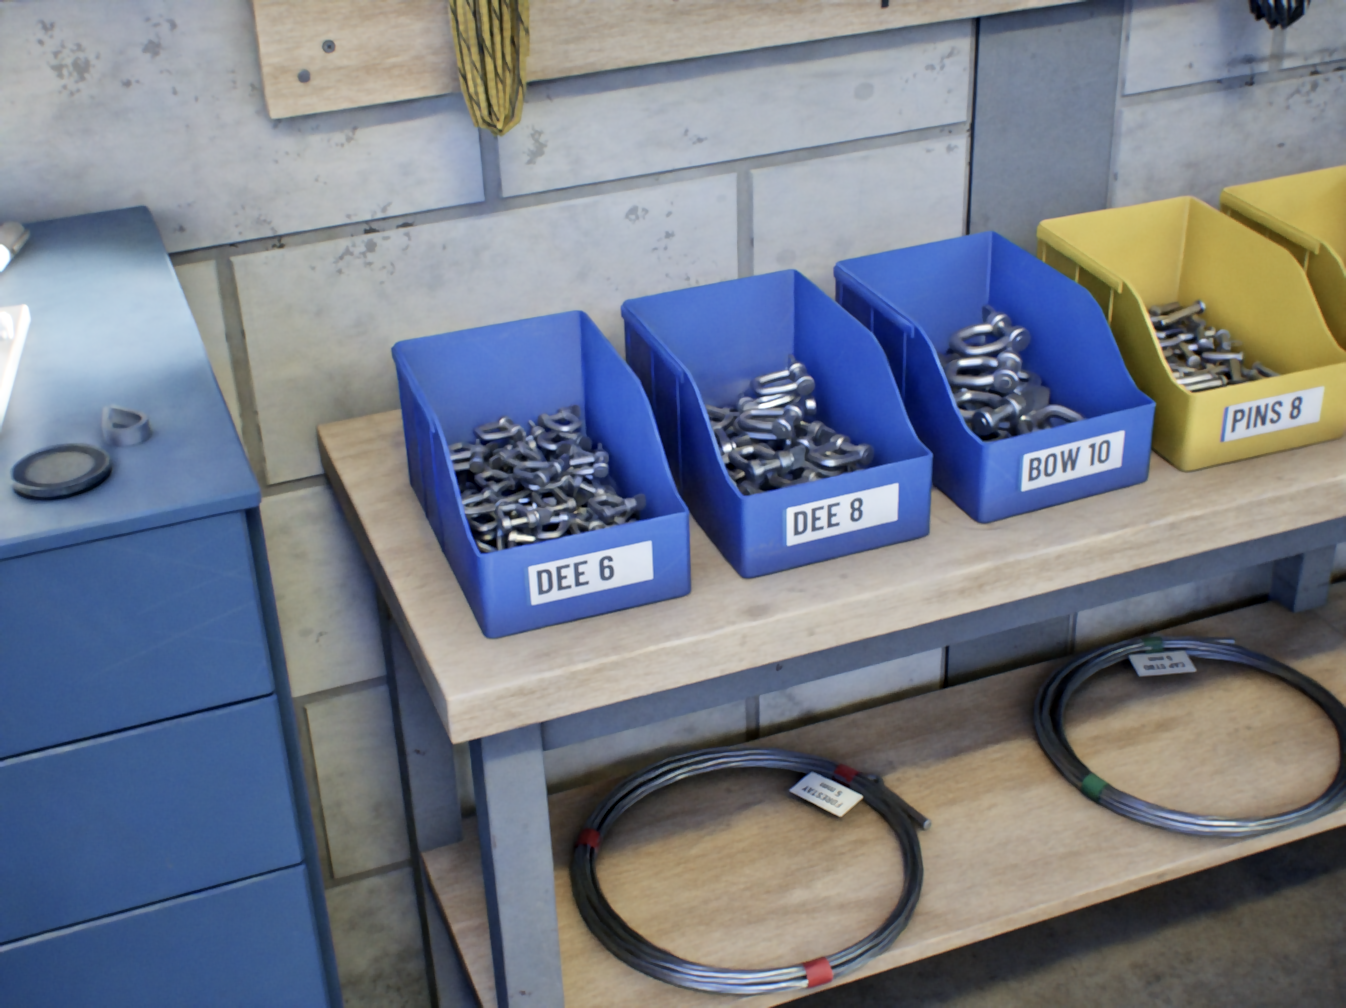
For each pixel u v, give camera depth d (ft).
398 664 5.213
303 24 4.491
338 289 4.921
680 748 6.106
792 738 5.978
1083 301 4.661
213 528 3.288
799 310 4.843
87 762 3.412
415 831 5.516
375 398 5.108
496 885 4.340
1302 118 5.851
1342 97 5.871
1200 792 5.675
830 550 4.291
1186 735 5.923
